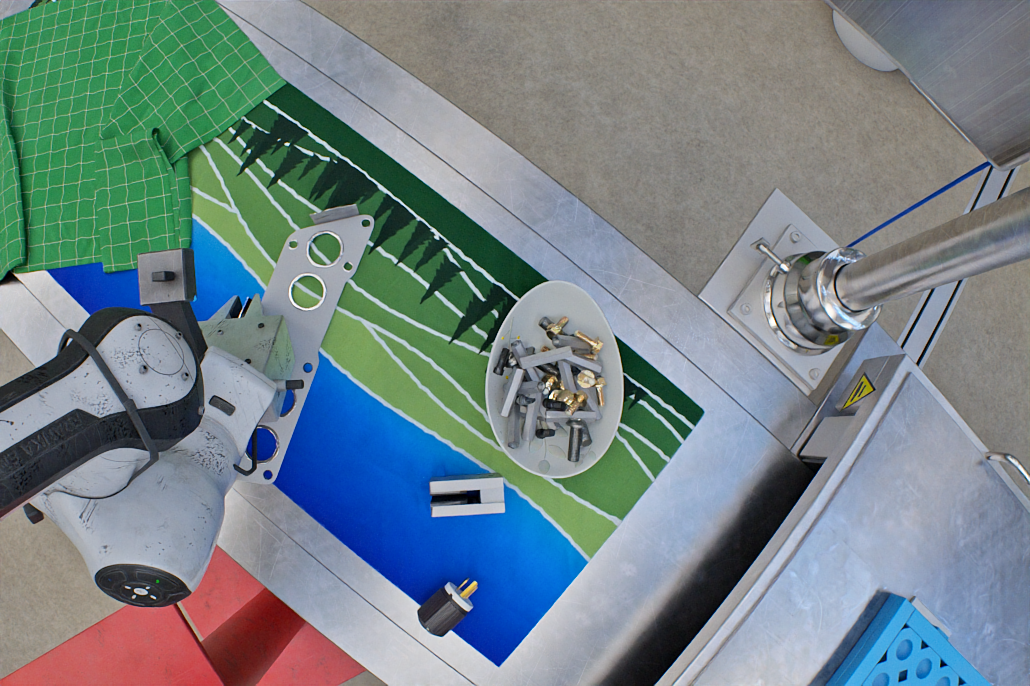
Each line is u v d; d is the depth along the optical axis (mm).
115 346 397
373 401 746
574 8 1654
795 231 760
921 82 414
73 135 760
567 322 712
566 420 697
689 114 1640
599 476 742
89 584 1587
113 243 748
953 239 443
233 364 533
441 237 754
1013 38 326
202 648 763
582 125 1638
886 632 595
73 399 366
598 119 1639
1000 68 348
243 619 1236
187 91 750
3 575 1587
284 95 763
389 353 748
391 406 746
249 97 760
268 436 744
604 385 725
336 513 741
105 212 750
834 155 1636
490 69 1645
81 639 758
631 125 1638
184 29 753
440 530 740
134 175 751
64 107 762
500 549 739
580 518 740
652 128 1638
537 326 727
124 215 750
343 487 742
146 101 755
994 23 328
